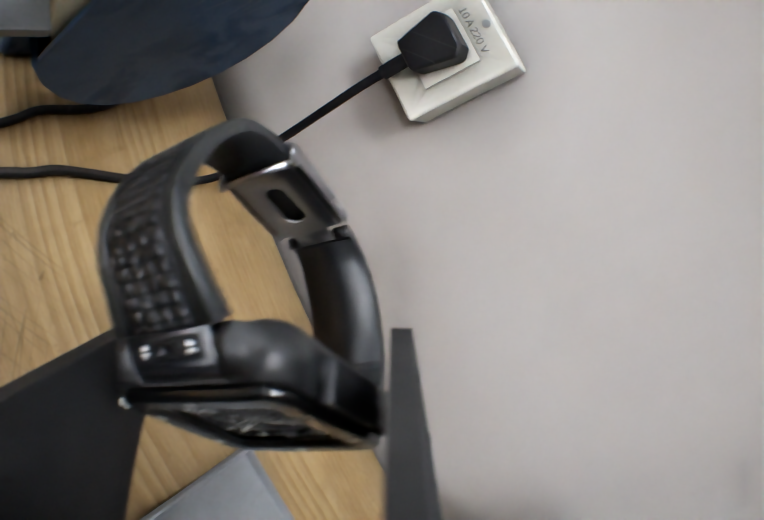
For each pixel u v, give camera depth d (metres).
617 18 0.271
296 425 0.089
